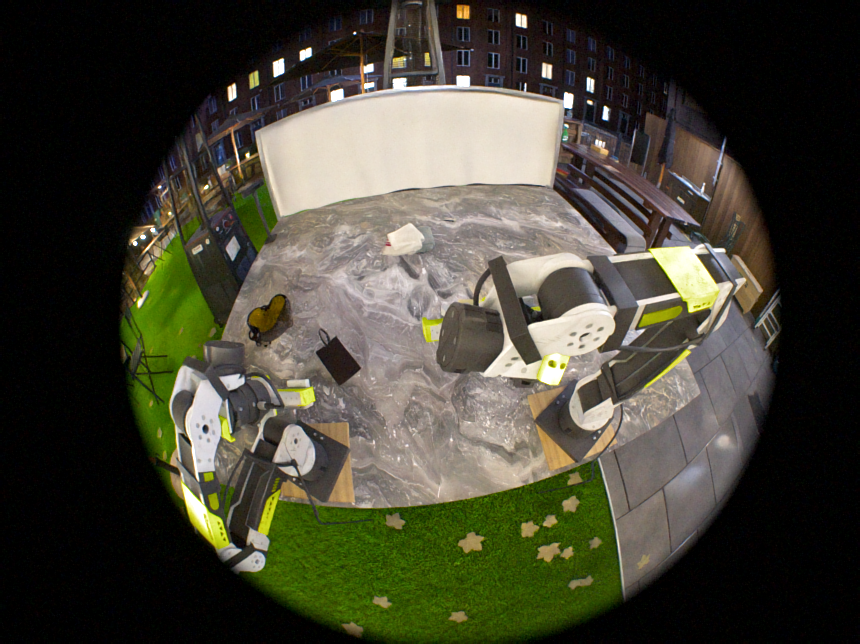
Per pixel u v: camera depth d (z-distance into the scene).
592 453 0.458
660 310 0.171
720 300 0.163
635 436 0.474
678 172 2.833
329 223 1.051
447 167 1.181
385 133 0.975
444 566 0.801
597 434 0.464
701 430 1.051
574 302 0.179
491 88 0.822
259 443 0.313
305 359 0.619
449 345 0.229
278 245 0.973
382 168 1.110
